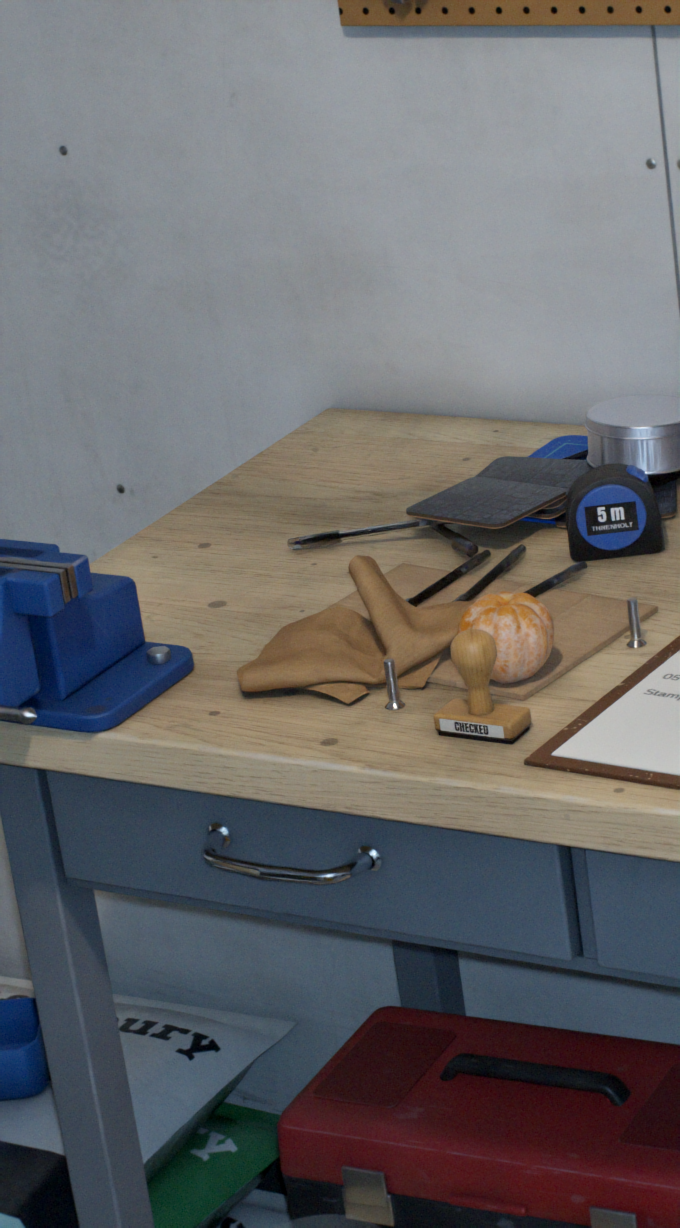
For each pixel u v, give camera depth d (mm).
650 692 2260
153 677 2379
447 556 2562
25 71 2975
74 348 3074
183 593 2564
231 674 2401
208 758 2290
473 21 2683
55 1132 3007
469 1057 2750
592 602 2424
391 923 2337
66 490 3149
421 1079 2765
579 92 2684
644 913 2214
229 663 2421
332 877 2300
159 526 2711
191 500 2759
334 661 2340
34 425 3137
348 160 2829
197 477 3057
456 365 2854
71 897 2521
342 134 2822
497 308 2809
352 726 2287
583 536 2500
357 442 2839
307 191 2865
